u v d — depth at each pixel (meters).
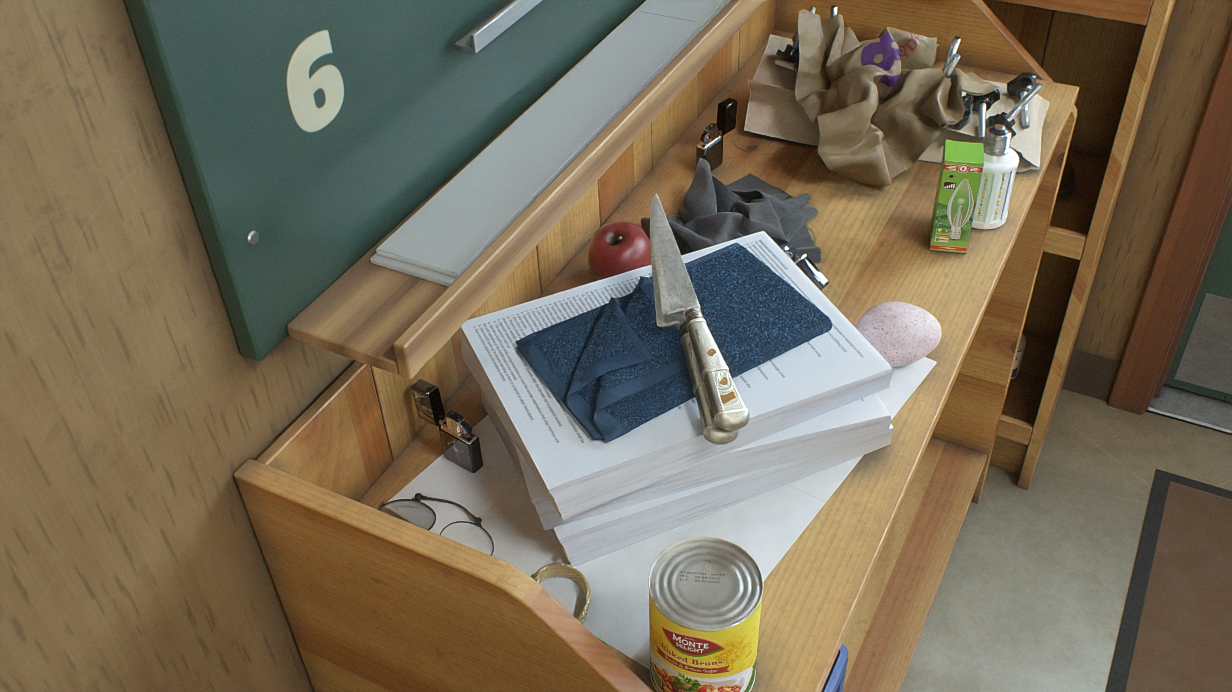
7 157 0.598
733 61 1.481
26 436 0.659
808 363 0.939
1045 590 1.818
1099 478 1.989
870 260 1.192
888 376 0.941
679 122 1.374
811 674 0.828
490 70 0.959
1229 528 1.888
